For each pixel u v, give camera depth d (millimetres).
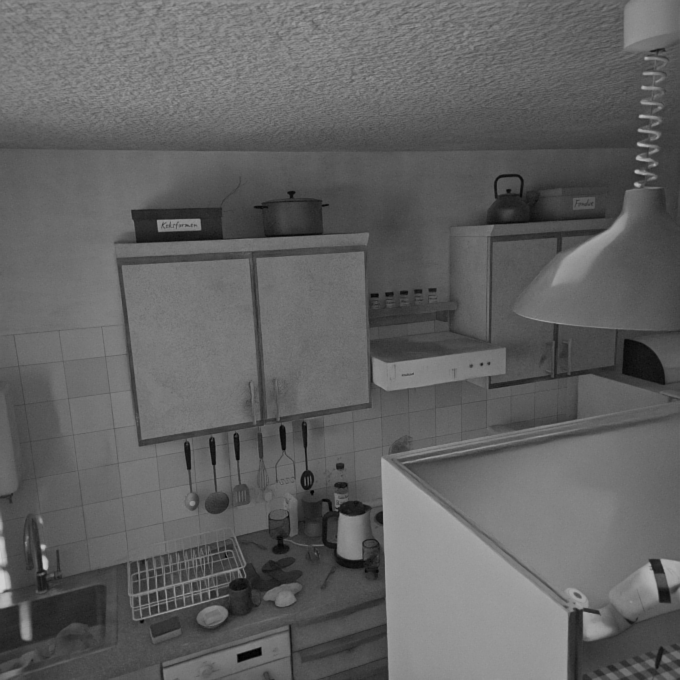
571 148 2907
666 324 819
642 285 851
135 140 2004
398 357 2337
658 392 2700
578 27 1015
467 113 1768
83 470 2372
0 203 2123
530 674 1164
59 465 2337
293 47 1036
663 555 2242
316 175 2503
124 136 1914
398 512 1663
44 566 2385
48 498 2345
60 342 2260
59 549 2394
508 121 1962
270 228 2251
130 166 2247
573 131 2300
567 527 2048
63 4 816
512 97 1569
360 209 2599
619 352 3274
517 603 1175
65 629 2316
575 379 3200
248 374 2204
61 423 2312
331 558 2441
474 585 1321
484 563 1271
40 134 1830
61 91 1294
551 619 1082
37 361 2244
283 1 826
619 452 2074
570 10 929
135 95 1351
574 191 2635
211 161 2345
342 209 2570
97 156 2203
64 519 2380
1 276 2162
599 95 1616
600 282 885
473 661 1365
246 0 817
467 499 1875
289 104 1509
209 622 2074
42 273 2206
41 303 2222
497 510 1926
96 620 2370
